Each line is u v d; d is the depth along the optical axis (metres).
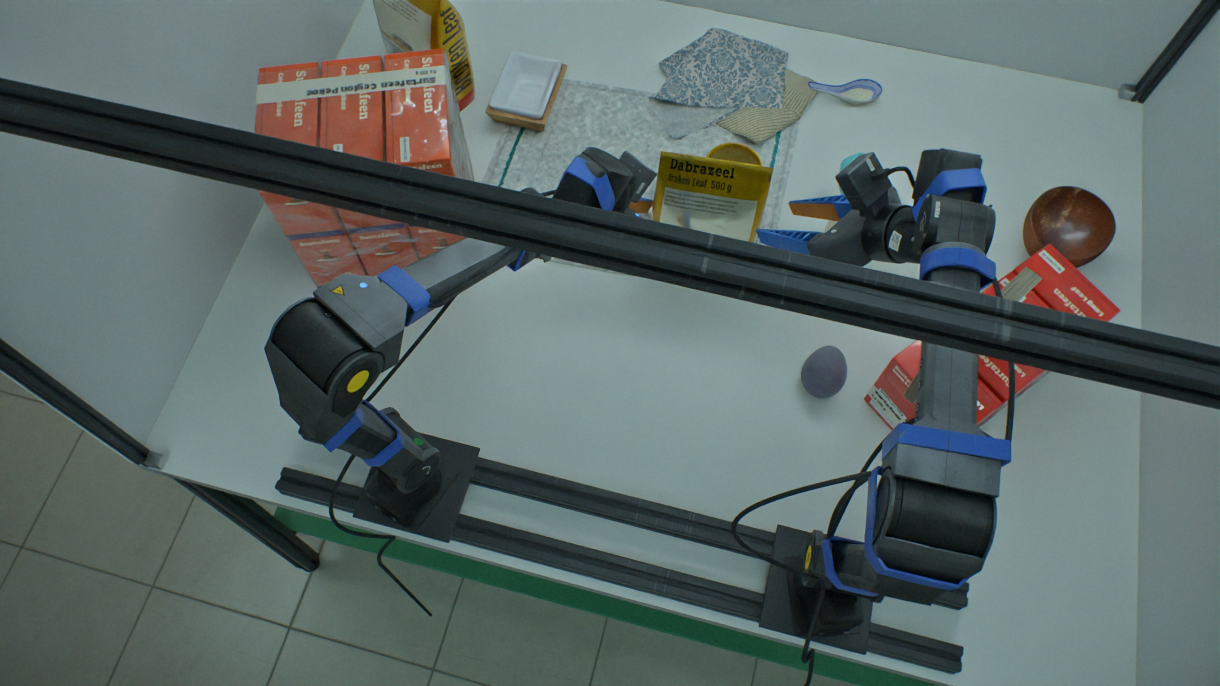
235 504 1.433
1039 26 1.410
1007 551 1.161
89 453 1.972
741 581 1.148
